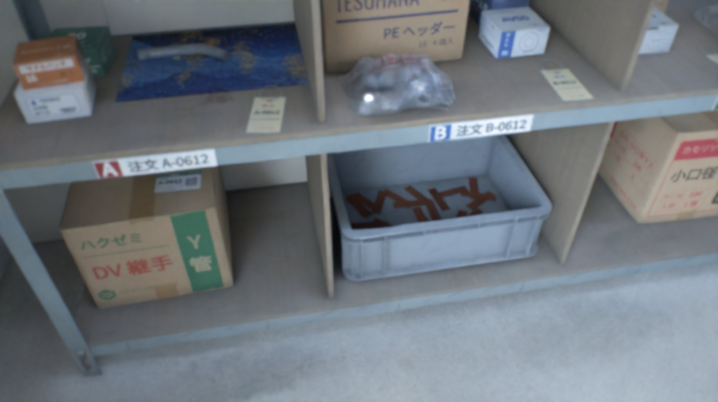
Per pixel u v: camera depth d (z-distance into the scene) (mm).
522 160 1566
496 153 1599
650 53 1217
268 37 1282
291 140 997
